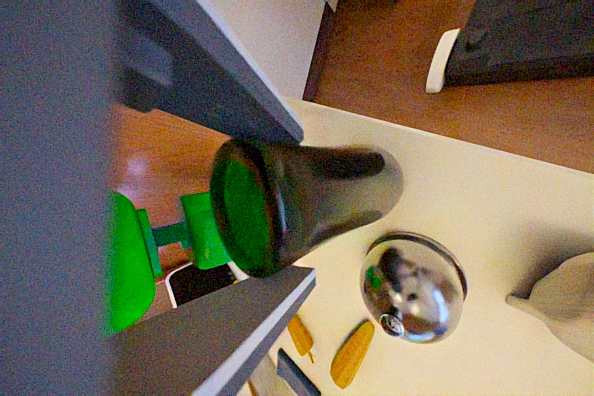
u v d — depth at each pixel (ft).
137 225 0.460
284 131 0.204
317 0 2.930
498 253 0.390
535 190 0.338
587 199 0.301
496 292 0.404
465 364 0.473
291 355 1.153
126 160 0.869
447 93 2.439
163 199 1.092
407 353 0.583
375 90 3.076
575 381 0.347
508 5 1.658
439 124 2.559
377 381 0.693
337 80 3.536
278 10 2.593
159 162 0.974
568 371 0.351
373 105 3.145
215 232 0.654
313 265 0.834
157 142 0.920
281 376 1.208
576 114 1.794
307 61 3.409
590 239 0.306
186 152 1.046
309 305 0.915
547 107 1.905
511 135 2.113
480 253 0.410
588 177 0.298
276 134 0.210
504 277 0.390
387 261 0.410
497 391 0.435
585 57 1.422
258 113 0.166
